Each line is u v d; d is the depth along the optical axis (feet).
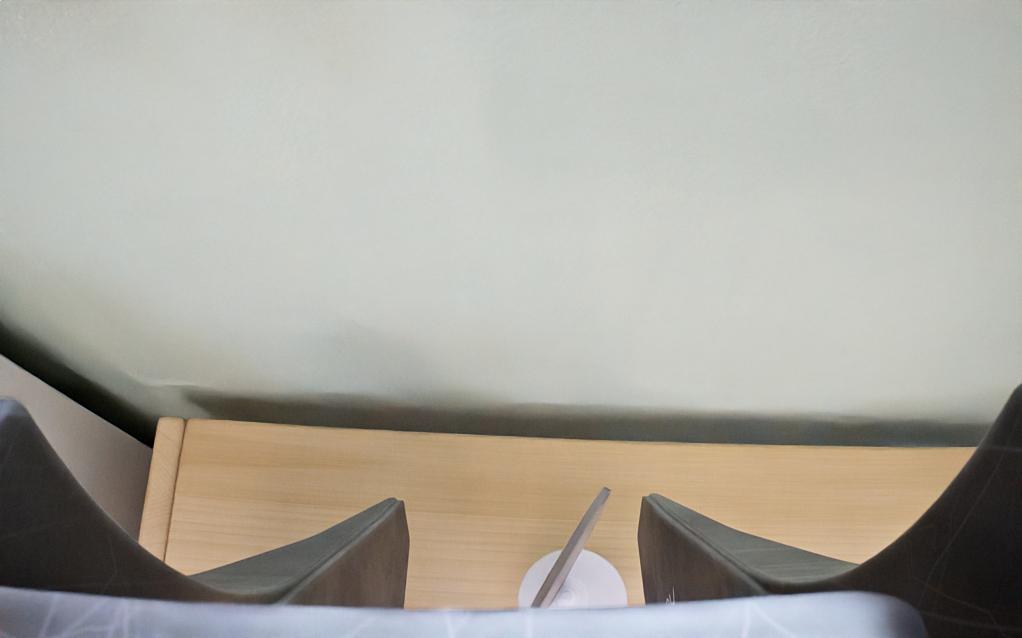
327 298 1.072
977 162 0.702
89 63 0.647
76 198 0.859
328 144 0.750
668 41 0.600
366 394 1.445
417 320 1.123
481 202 0.831
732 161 0.737
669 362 1.216
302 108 0.701
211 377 1.416
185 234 0.927
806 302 1.000
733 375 1.253
